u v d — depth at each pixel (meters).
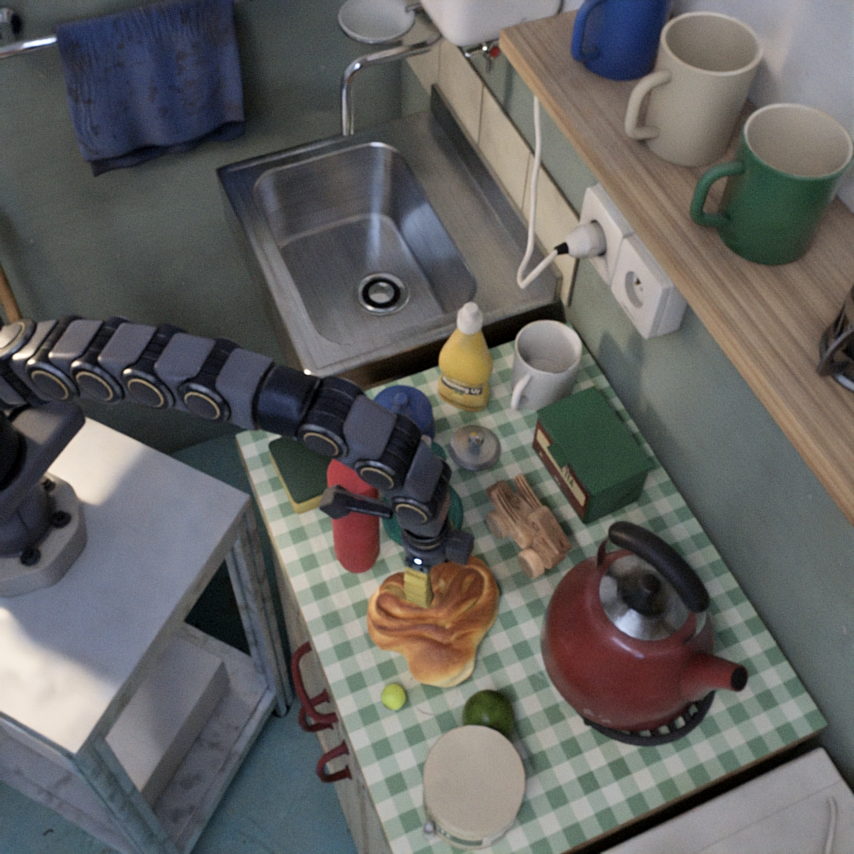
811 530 1.046
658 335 1.160
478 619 1.137
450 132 1.616
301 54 1.687
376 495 1.061
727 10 0.923
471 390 1.313
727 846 1.065
